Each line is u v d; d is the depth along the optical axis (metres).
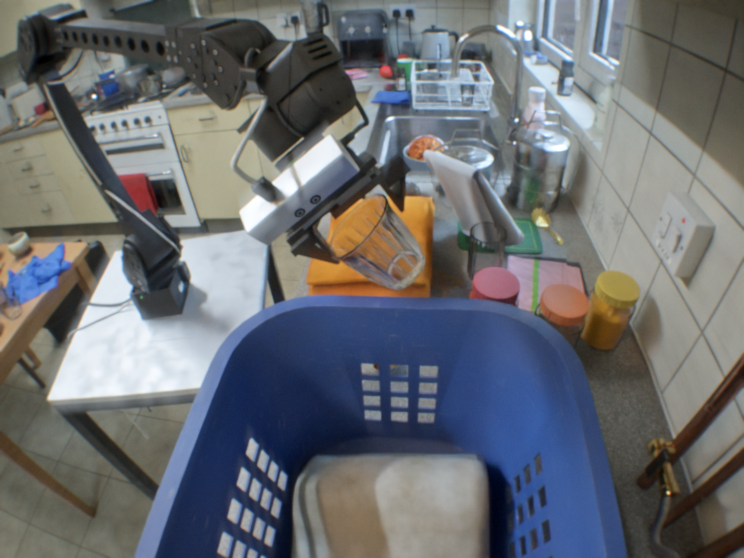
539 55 1.379
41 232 2.757
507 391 0.444
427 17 2.125
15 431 1.486
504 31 1.033
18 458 0.933
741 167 0.378
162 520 0.269
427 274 0.693
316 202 0.296
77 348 0.696
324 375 0.486
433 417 0.564
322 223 0.949
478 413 0.483
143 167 2.253
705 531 0.386
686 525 0.401
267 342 0.436
